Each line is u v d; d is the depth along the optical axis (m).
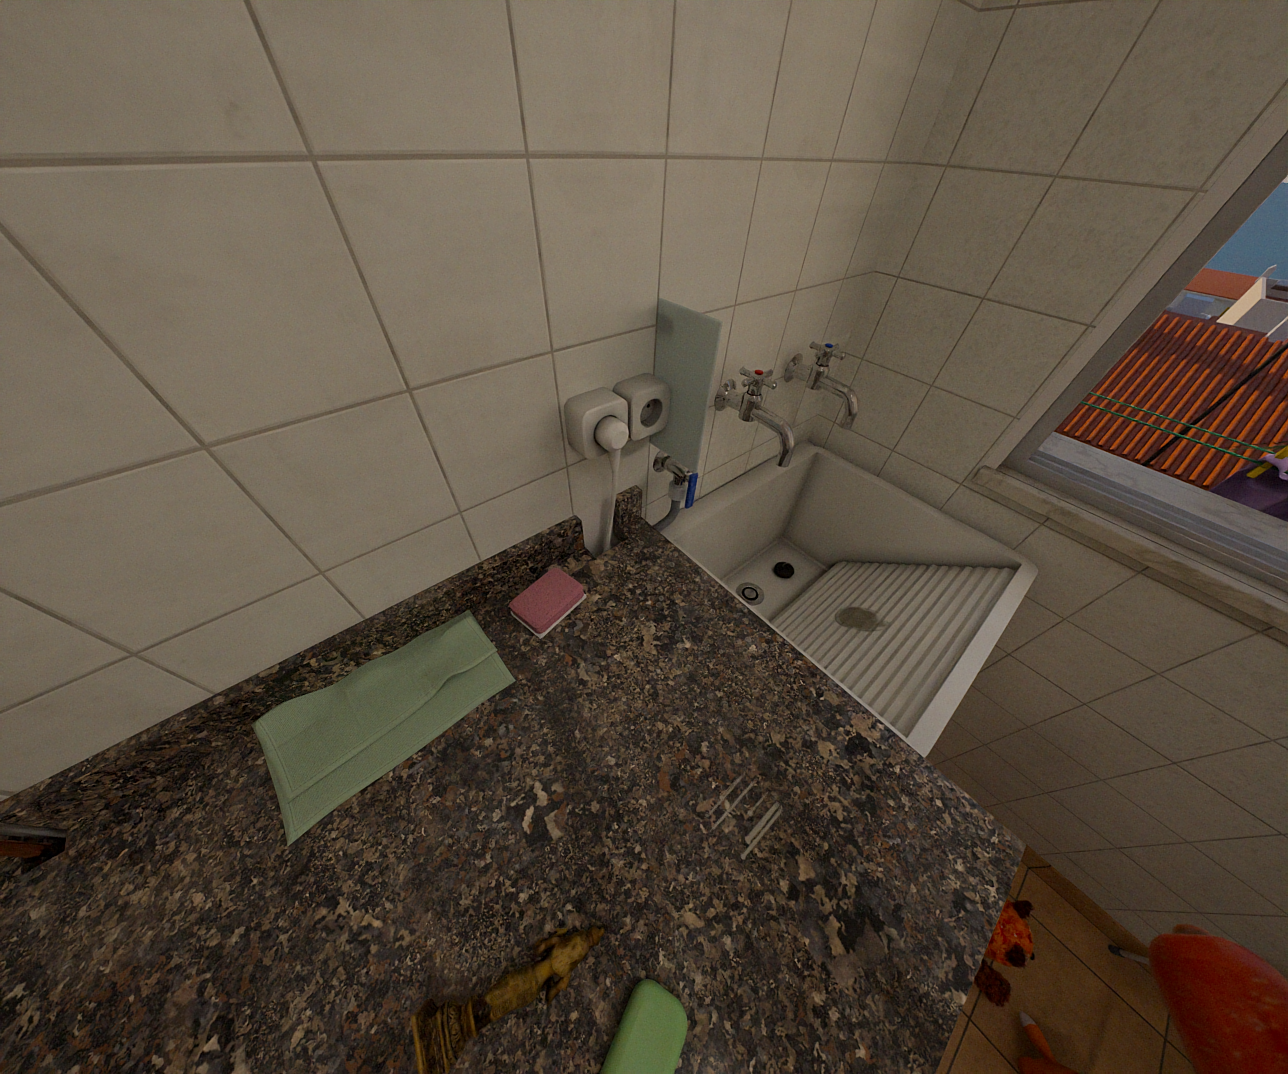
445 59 0.241
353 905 0.333
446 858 0.358
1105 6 0.432
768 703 0.468
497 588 0.551
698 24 0.314
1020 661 0.845
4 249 0.186
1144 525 0.625
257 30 0.194
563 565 0.602
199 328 0.242
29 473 0.232
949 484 0.796
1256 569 0.555
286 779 0.392
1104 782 0.820
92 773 0.342
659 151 0.356
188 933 0.316
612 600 0.561
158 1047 0.275
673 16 0.301
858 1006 0.302
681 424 0.526
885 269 0.711
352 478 0.357
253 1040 0.280
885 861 0.366
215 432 0.277
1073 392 0.620
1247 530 0.629
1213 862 0.730
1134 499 0.641
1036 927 0.985
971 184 0.578
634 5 0.282
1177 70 0.418
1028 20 0.474
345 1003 0.294
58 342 0.211
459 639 0.504
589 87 0.295
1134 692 0.709
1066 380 0.600
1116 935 0.953
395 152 0.252
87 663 0.307
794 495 1.028
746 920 0.336
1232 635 0.581
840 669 0.673
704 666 0.497
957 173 0.584
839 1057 0.284
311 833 0.366
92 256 0.203
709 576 0.597
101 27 0.169
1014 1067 0.828
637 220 0.382
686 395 0.493
